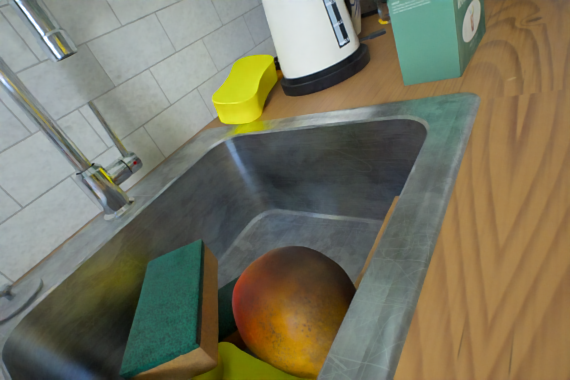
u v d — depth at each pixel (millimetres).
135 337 314
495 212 222
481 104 333
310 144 485
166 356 284
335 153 468
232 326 396
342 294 290
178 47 641
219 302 436
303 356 277
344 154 460
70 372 395
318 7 517
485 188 242
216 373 338
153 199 494
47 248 485
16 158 453
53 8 479
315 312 279
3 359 327
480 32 454
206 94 697
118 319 453
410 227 239
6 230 447
